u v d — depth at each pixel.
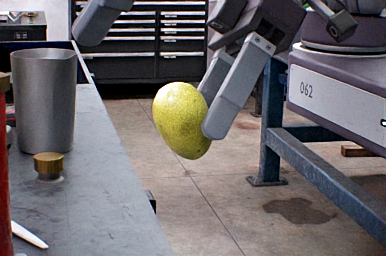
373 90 0.767
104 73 5.987
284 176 4.239
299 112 0.939
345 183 3.084
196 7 6.015
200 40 6.098
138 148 4.732
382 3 0.959
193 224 3.480
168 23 5.998
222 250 3.190
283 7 0.666
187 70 6.142
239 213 3.638
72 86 1.139
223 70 0.736
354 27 0.719
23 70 1.100
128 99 6.184
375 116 0.764
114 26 5.902
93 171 1.067
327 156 4.665
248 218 3.574
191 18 6.031
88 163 1.105
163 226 3.445
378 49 0.950
